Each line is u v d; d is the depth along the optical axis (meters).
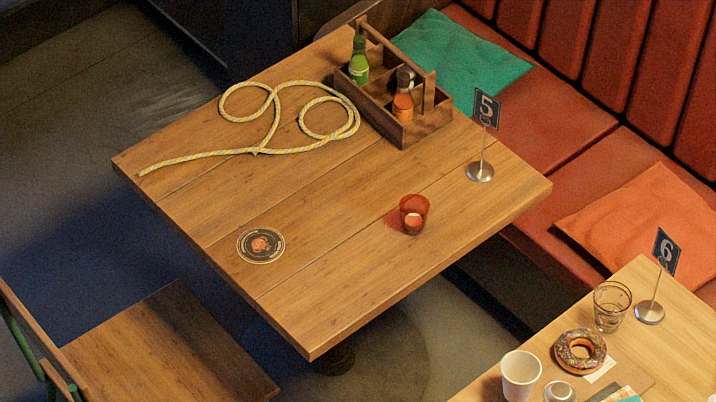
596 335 2.774
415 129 3.137
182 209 3.034
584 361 2.732
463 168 3.122
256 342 3.692
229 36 4.102
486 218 3.025
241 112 3.232
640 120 3.563
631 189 3.385
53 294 3.821
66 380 2.738
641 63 3.474
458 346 3.720
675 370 2.762
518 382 2.731
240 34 4.039
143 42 4.506
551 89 3.720
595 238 3.287
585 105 3.681
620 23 3.465
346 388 3.585
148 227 3.985
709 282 3.288
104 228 3.981
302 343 2.801
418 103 3.236
